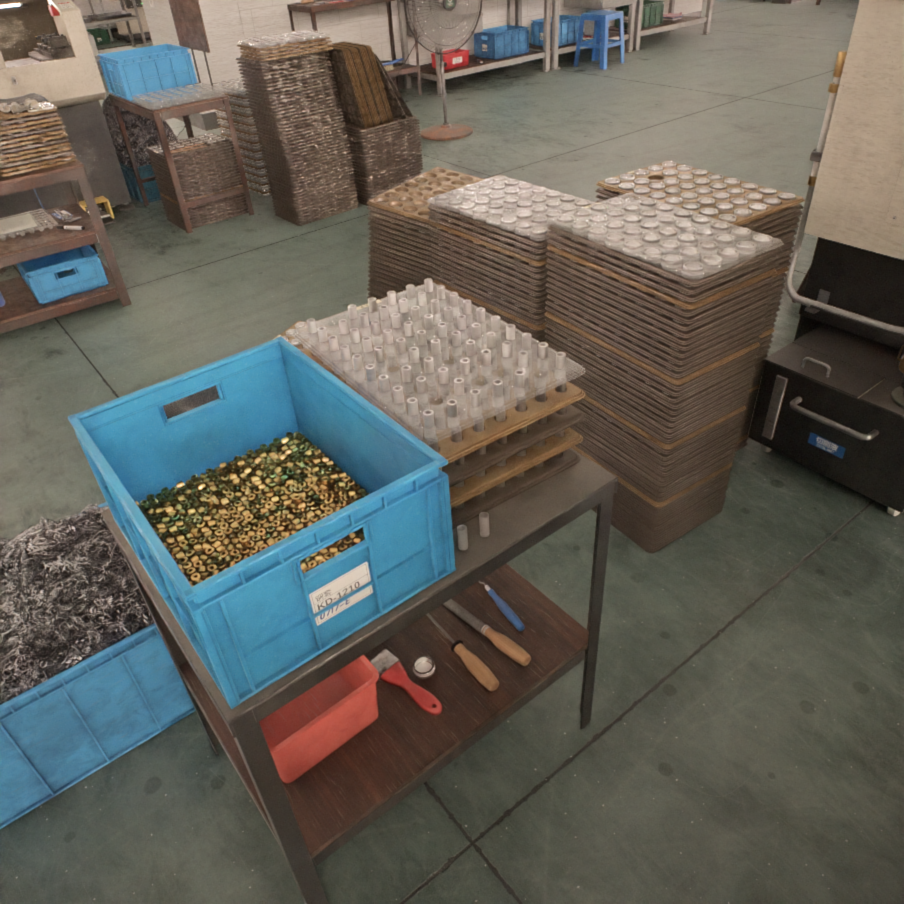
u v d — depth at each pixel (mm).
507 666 1335
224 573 744
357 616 914
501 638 1353
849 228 1895
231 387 1126
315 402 1122
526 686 1299
